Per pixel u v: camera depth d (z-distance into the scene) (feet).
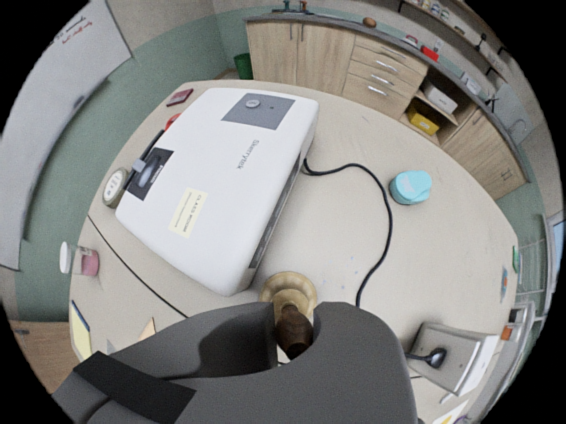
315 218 0.813
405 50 1.560
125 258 0.780
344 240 0.773
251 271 0.576
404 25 1.284
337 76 3.284
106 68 1.234
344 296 0.692
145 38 1.535
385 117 1.058
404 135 0.995
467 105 1.630
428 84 2.190
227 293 0.434
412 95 2.605
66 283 1.797
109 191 0.861
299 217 0.818
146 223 0.499
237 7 2.299
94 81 1.170
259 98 0.670
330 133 0.985
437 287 0.644
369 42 1.894
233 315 0.197
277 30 2.384
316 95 1.137
